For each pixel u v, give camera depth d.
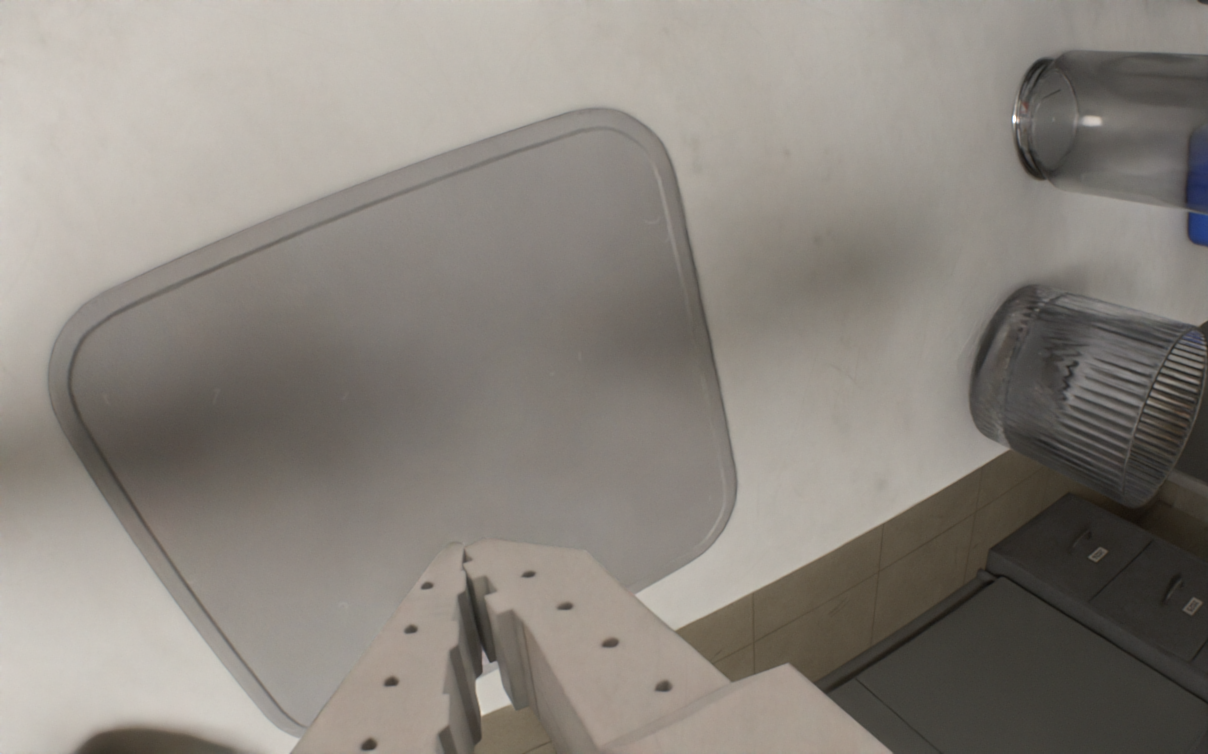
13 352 0.141
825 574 1.567
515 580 0.093
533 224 0.193
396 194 0.174
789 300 0.247
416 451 0.199
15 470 0.149
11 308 0.138
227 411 0.170
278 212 0.163
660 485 0.245
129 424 0.159
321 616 0.201
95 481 0.158
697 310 0.228
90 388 0.152
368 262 0.176
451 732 0.069
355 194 0.169
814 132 0.229
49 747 0.171
